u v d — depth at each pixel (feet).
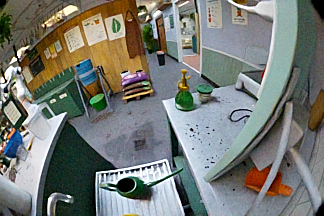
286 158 0.533
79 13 3.709
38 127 1.380
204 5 4.121
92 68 5.244
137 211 1.398
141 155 3.908
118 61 6.643
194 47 15.252
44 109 5.101
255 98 1.327
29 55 3.261
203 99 1.473
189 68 10.034
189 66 10.485
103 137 4.813
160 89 7.465
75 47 4.964
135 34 5.603
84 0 4.041
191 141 1.079
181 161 2.597
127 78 6.118
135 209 1.334
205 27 5.250
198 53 14.421
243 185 0.593
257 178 0.567
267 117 0.186
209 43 5.666
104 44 5.594
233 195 0.562
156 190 1.721
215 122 1.211
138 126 5.101
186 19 21.375
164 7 8.772
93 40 5.158
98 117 6.074
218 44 4.921
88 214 1.074
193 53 15.409
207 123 1.223
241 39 3.222
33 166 0.690
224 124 1.160
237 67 4.228
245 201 0.473
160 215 1.315
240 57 3.785
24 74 3.797
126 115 5.847
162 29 14.175
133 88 6.420
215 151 0.934
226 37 4.071
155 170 2.061
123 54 6.428
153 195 1.646
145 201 1.558
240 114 1.223
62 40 4.220
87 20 4.112
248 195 0.502
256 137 0.253
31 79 4.482
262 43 2.256
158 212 1.366
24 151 0.880
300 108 0.165
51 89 5.897
